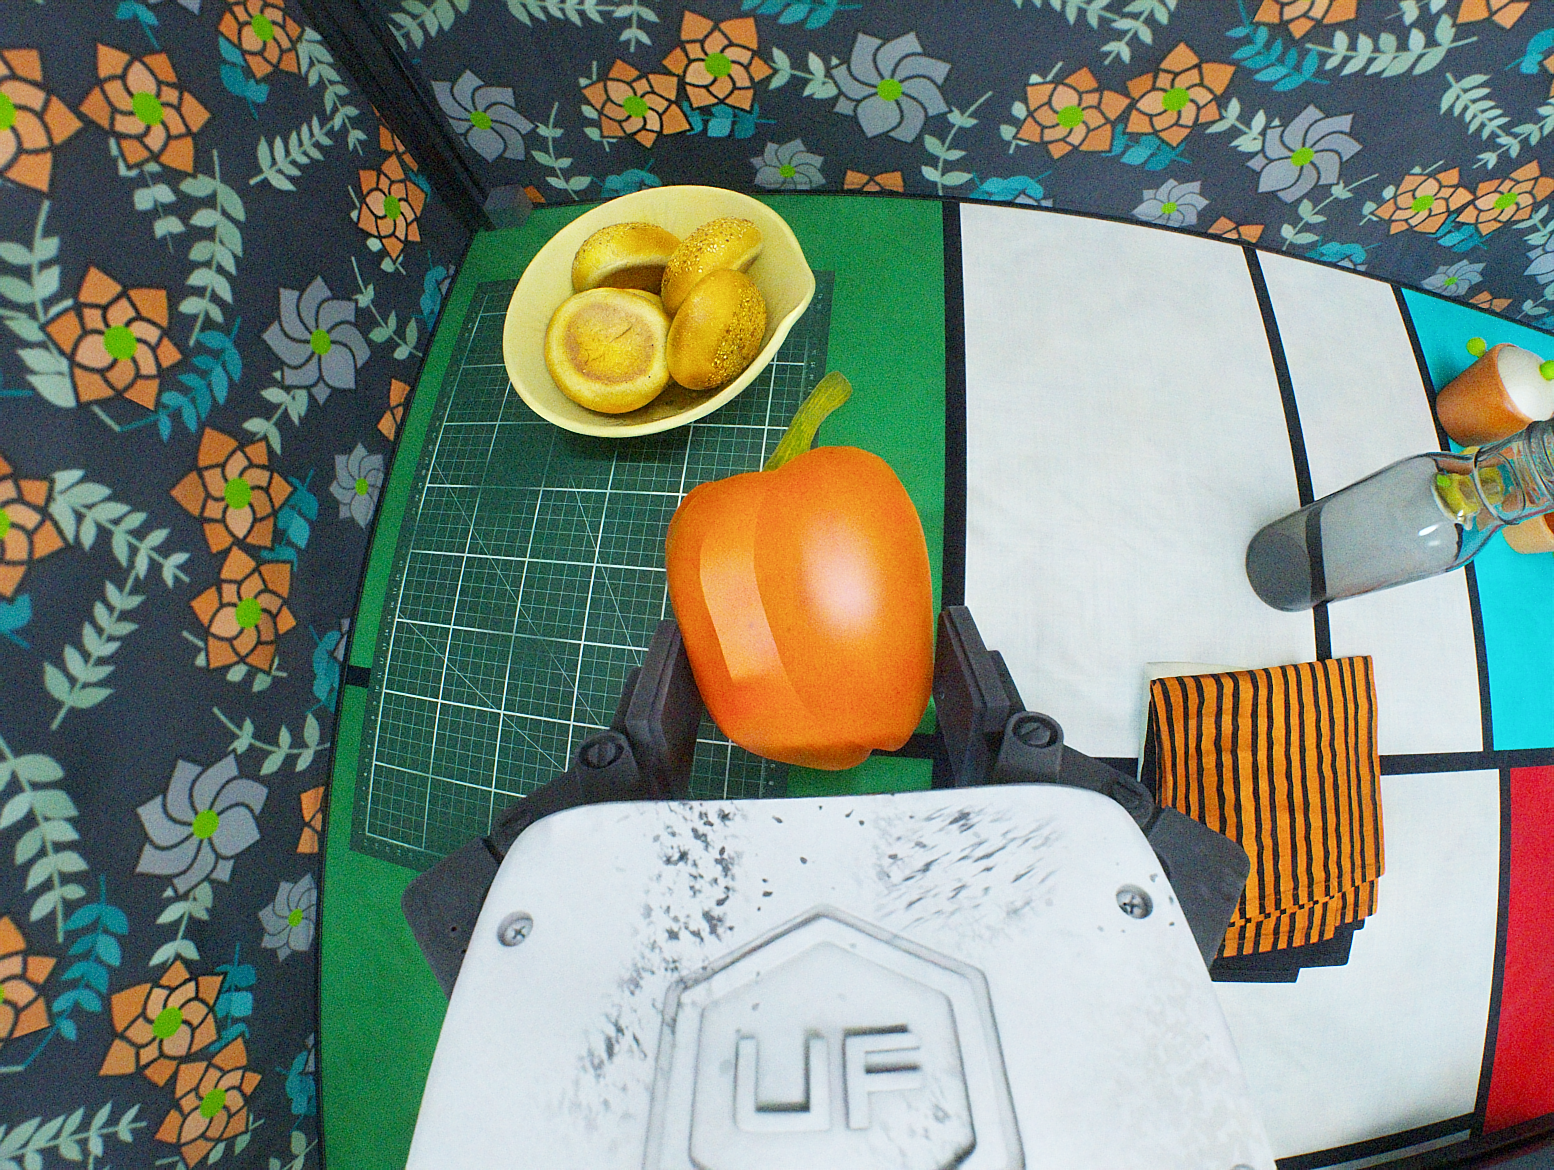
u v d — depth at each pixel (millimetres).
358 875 317
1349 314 375
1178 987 55
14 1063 118
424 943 80
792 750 132
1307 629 322
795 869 72
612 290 295
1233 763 295
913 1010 56
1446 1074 242
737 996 58
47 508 159
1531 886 265
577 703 334
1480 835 279
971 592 340
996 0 256
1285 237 378
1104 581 337
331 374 319
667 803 83
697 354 289
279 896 283
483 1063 50
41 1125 120
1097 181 373
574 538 358
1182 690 300
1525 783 283
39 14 105
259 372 264
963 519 351
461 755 330
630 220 343
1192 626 328
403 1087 282
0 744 139
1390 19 199
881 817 79
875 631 124
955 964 61
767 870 72
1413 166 279
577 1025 54
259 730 280
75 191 144
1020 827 76
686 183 417
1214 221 383
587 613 346
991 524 349
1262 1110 254
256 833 272
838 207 413
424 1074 284
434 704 338
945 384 372
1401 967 265
